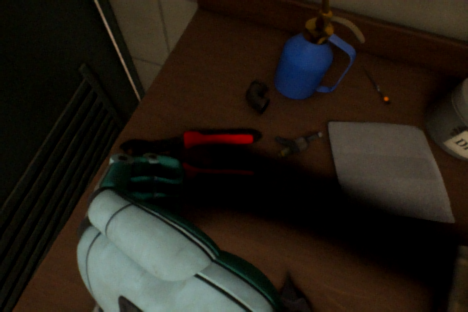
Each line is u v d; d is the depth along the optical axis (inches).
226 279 3.72
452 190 13.65
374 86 16.83
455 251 11.42
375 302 10.84
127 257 4.43
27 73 17.16
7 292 19.10
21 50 16.37
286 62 13.80
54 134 20.52
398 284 11.25
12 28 15.47
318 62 13.13
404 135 14.43
